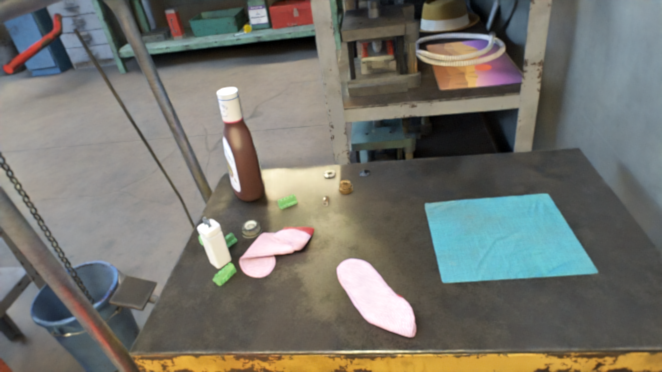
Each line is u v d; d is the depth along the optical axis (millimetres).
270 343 633
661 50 768
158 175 2164
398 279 702
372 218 840
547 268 678
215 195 983
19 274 1188
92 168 2326
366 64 1366
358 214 856
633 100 868
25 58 577
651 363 563
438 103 1253
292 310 678
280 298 702
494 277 677
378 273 719
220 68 3500
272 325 659
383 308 643
